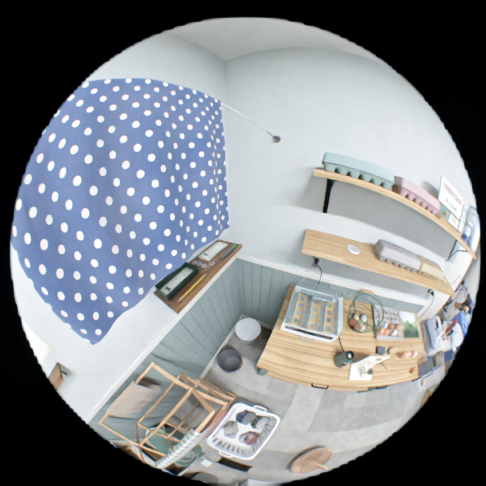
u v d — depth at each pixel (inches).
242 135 21.10
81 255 2.53
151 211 5.16
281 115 15.72
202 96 4.61
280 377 32.04
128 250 4.61
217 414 13.18
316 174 13.50
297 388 31.05
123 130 2.40
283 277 36.36
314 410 20.61
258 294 45.52
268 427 17.76
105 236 3.26
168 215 5.95
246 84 12.85
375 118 7.11
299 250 29.74
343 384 12.04
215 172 8.31
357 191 17.28
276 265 34.81
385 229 16.98
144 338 15.56
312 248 19.88
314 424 14.73
